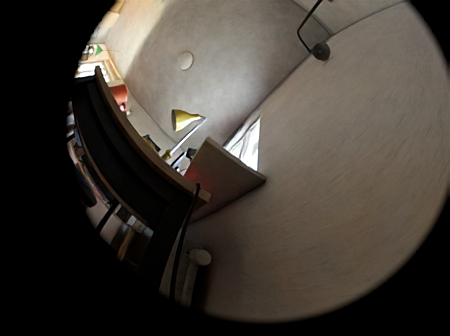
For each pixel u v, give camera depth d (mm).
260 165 432
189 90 1714
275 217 199
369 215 76
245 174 318
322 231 111
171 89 1675
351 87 275
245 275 100
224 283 88
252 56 1547
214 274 121
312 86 559
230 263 144
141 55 1248
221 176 322
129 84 1465
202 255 132
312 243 104
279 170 317
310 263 76
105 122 90
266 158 435
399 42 118
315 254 85
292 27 1331
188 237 413
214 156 292
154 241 63
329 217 121
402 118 98
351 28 725
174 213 133
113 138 103
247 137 1385
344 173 156
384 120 134
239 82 1709
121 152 111
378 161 112
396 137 99
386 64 168
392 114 121
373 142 138
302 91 639
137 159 141
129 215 436
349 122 215
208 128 2007
